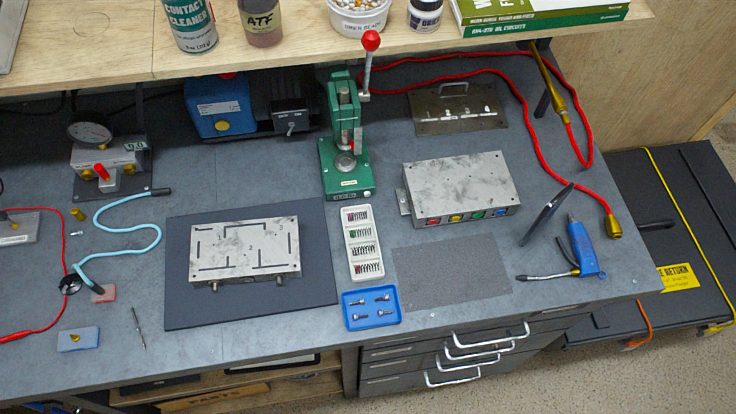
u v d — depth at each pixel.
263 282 0.908
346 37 0.821
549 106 1.136
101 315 0.882
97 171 0.947
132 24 0.824
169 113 1.101
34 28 0.814
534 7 0.806
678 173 1.691
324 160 1.015
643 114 1.631
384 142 1.077
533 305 0.909
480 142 1.083
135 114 1.098
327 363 1.223
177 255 0.930
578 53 1.321
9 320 0.875
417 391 1.688
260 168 1.038
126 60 0.785
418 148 1.071
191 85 0.946
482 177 0.985
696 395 1.703
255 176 1.028
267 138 1.075
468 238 0.970
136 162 0.993
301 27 0.830
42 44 0.798
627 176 1.681
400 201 0.997
